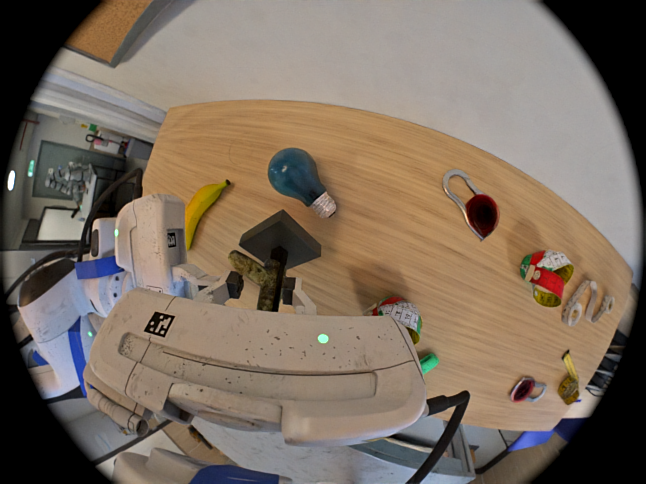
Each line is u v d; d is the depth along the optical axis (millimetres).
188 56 169
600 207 80
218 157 316
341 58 146
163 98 344
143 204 134
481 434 787
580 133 54
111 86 244
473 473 131
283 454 256
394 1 64
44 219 1017
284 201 268
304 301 133
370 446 223
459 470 151
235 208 298
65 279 96
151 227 137
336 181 245
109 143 1969
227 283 140
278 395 70
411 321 161
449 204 200
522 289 163
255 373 78
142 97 339
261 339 93
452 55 89
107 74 177
